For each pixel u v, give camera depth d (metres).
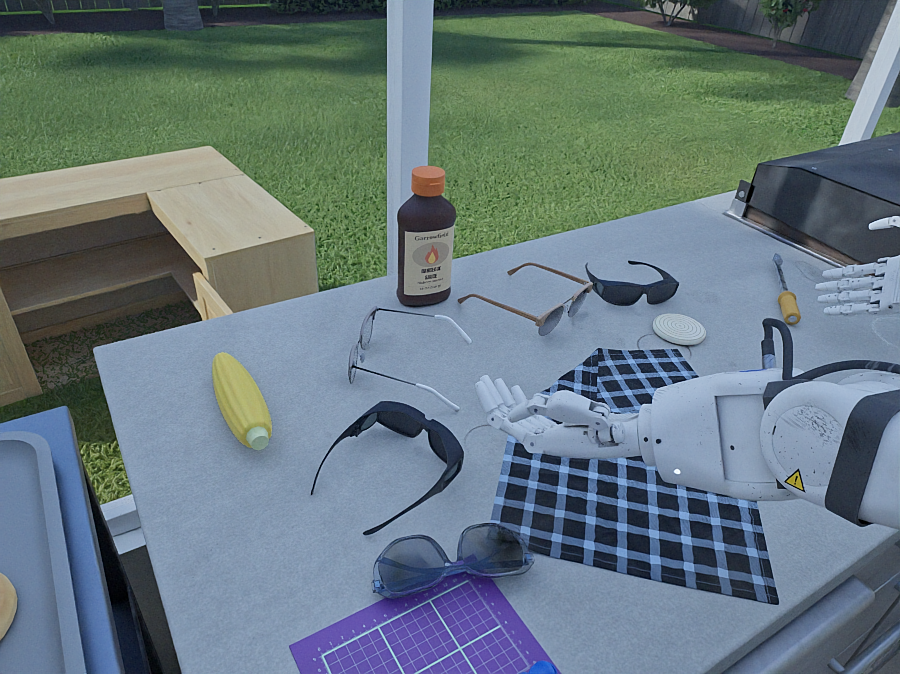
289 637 0.533
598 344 0.901
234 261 1.716
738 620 0.566
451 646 0.531
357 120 4.552
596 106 5.183
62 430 0.713
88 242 2.242
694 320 0.943
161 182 2.038
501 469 0.696
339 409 0.764
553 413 0.539
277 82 5.295
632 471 0.704
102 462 1.842
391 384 0.806
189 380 0.793
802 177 1.146
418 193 0.858
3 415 1.984
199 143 4.027
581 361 0.866
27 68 5.228
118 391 0.770
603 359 0.866
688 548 0.624
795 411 0.439
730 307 1.001
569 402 0.529
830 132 4.963
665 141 4.554
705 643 0.547
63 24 6.727
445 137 4.360
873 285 0.877
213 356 0.834
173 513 0.629
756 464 0.486
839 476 0.415
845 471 0.411
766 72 6.535
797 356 0.902
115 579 0.880
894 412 0.392
